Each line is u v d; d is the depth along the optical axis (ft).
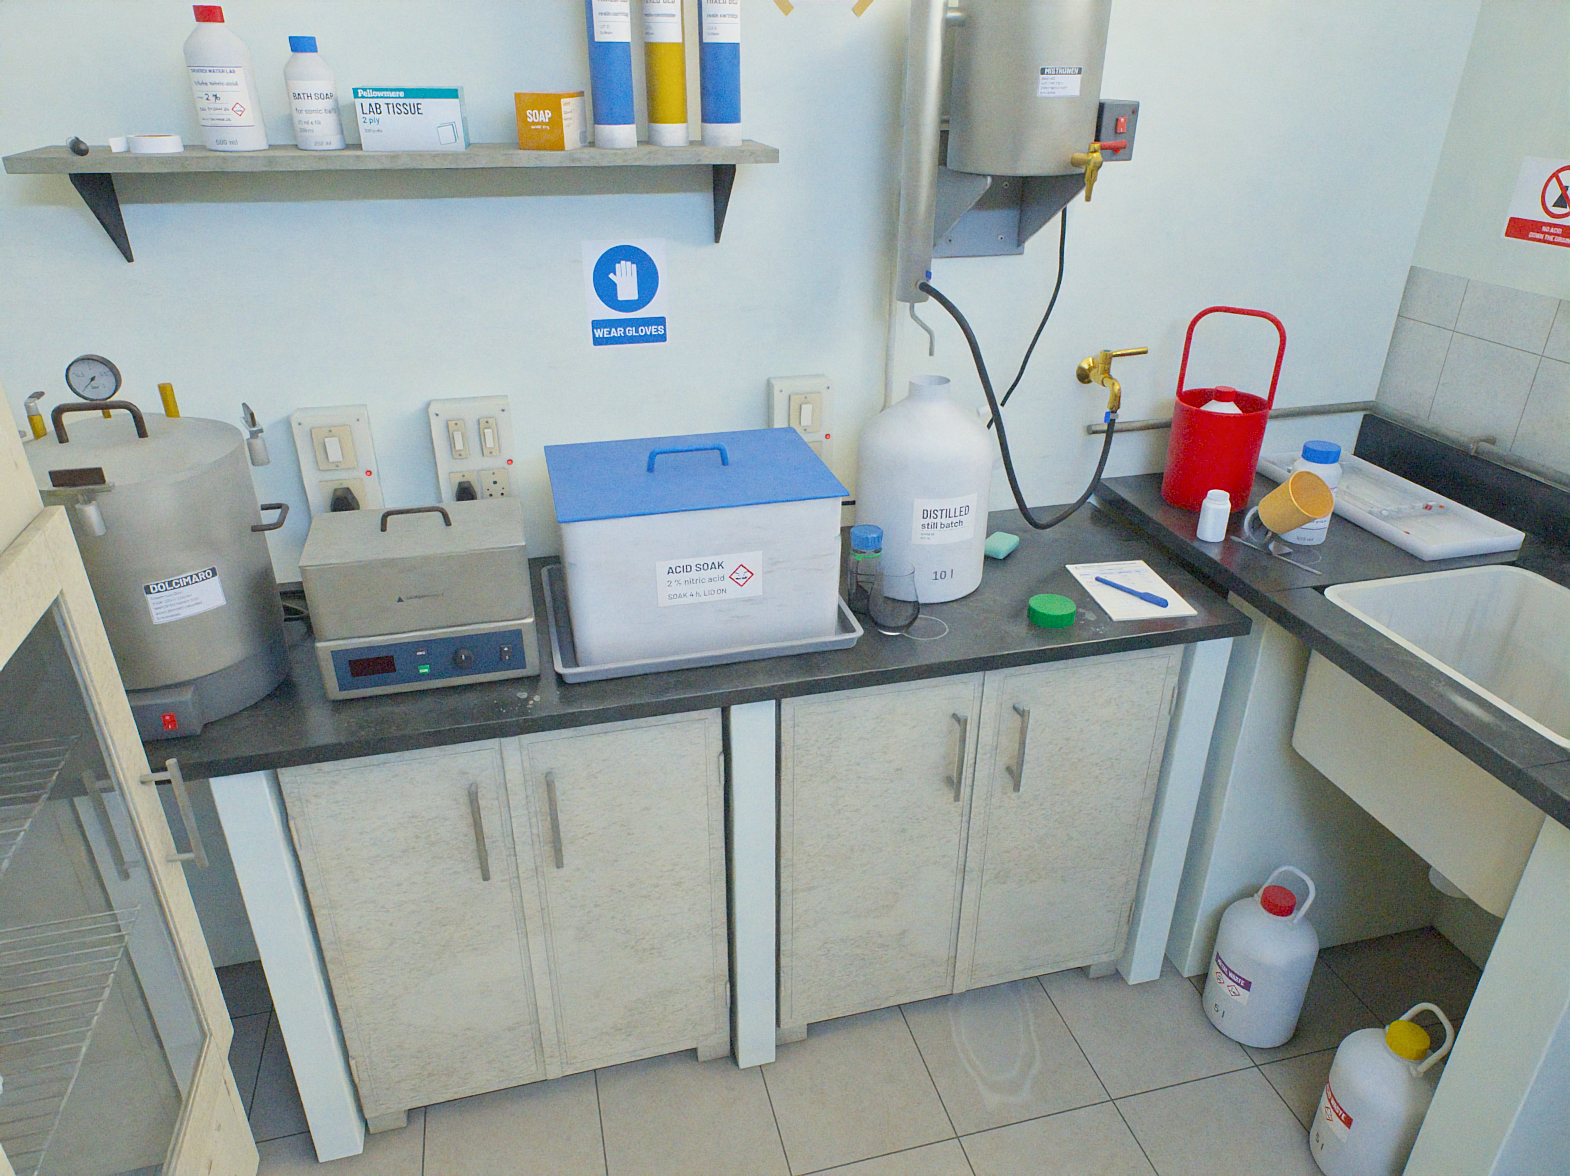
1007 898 6.597
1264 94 6.469
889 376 6.522
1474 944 7.389
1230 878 6.917
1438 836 5.261
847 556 6.604
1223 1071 6.602
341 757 4.850
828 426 6.477
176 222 5.332
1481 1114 4.984
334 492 5.844
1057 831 6.449
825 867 6.101
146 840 4.414
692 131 5.744
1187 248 6.786
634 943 5.986
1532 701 6.092
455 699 5.134
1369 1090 5.626
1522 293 6.500
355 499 5.899
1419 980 7.262
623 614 5.233
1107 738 6.215
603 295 5.997
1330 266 7.108
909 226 5.687
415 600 4.938
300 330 5.687
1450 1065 5.124
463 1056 6.031
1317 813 6.850
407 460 6.129
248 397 5.769
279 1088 6.469
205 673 4.826
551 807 5.270
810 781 5.796
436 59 5.304
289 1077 6.537
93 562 4.449
